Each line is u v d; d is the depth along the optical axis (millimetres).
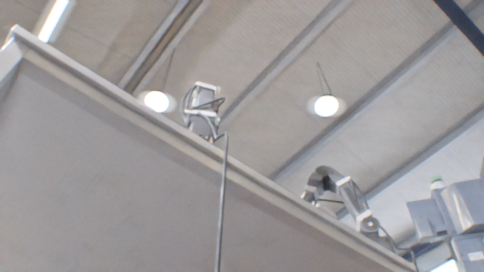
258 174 925
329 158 6087
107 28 5275
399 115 5533
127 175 914
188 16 5274
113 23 5237
